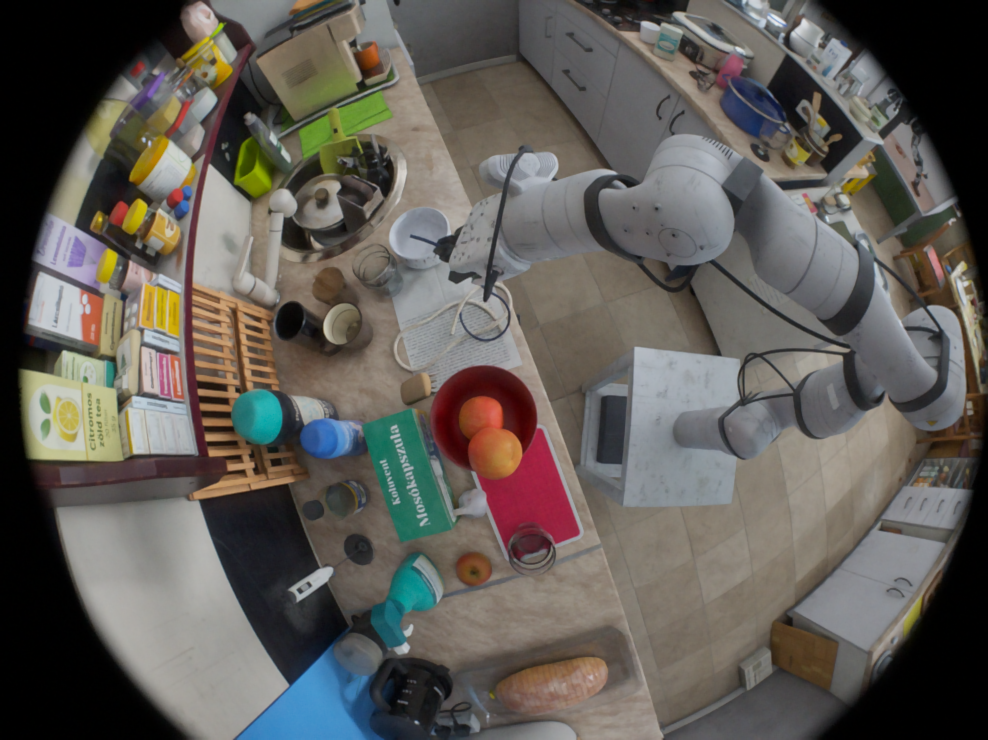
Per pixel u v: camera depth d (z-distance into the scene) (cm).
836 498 146.4
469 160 185.1
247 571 44.6
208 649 25.0
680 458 82.5
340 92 83.3
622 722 57.4
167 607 22.7
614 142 154.2
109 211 25.9
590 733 57.1
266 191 82.8
